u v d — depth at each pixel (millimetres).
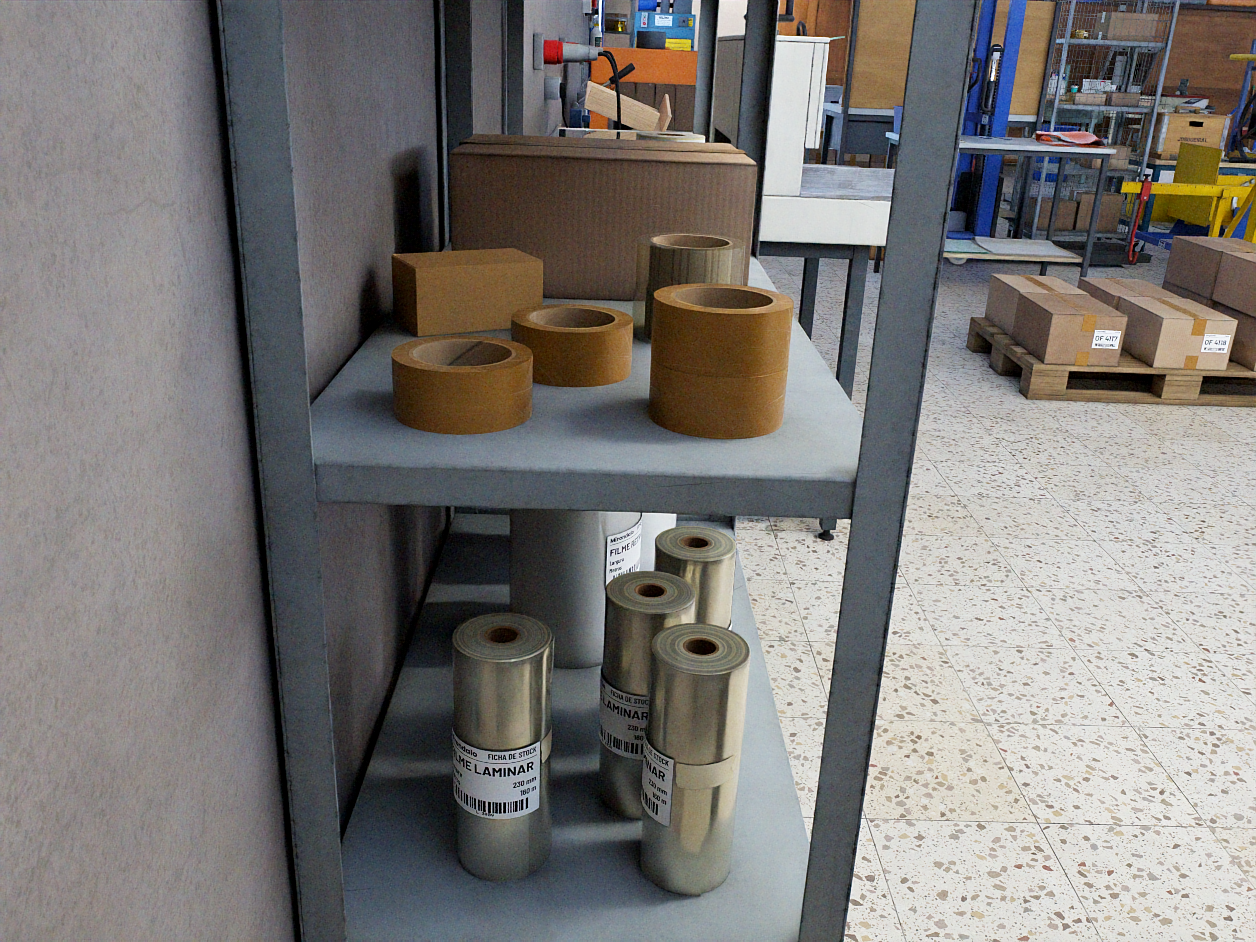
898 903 1689
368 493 754
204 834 681
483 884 972
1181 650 2463
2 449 437
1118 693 2282
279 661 799
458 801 963
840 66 15601
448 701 1238
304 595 779
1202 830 1881
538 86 3454
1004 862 1785
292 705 813
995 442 3761
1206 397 4310
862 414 3995
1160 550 2971
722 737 914
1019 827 1869
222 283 680
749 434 824
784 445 813
